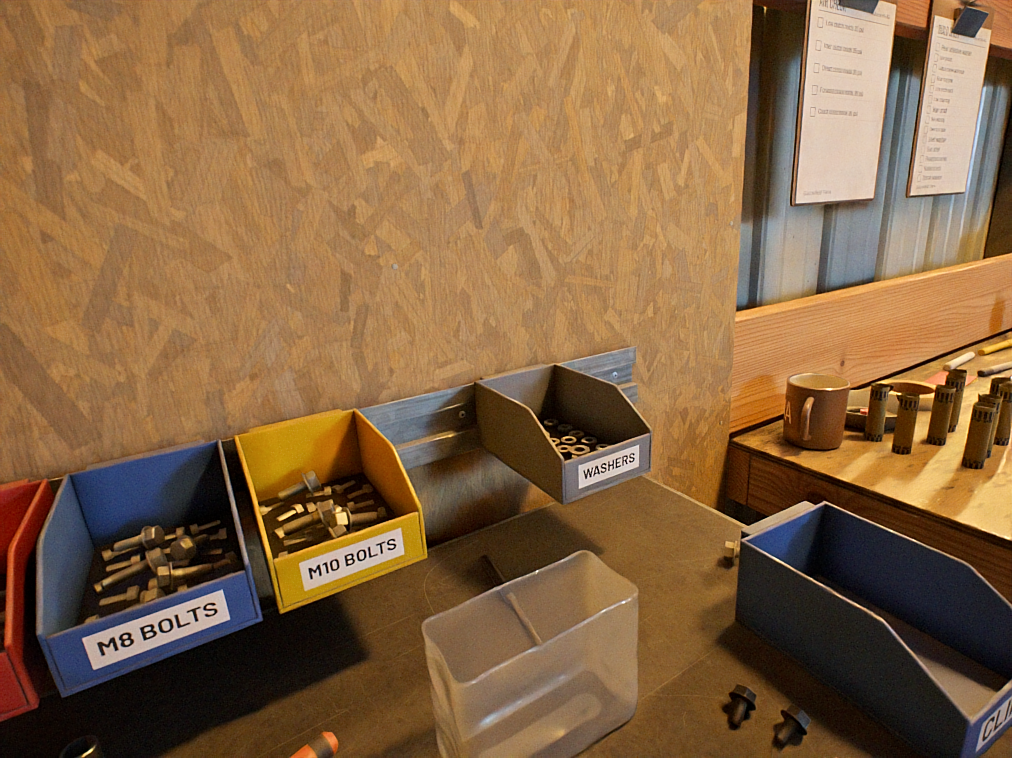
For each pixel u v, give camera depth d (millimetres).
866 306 981
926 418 879
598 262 641
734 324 797
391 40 470
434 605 480
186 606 323
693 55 648
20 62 356
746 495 844
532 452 493
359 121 471
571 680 393
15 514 393
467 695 387
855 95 816
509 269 581
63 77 368
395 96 482
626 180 636
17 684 288
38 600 298
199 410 455
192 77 404
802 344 900
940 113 955
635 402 724
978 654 378
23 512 395
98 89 379
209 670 424
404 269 521
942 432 776
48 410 403
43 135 369
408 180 504
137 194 403
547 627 446
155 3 384
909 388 982
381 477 468
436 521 602
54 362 399
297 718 377
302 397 497
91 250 396
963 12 899
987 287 1242
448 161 520
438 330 553
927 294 1094
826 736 340
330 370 505
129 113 390
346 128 467
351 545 371
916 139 935
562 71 562
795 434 805
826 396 765
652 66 620
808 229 1071
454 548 562
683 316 737
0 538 391
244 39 416
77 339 403
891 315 1036
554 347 634
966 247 1478
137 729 376
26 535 335
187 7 394
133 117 392
